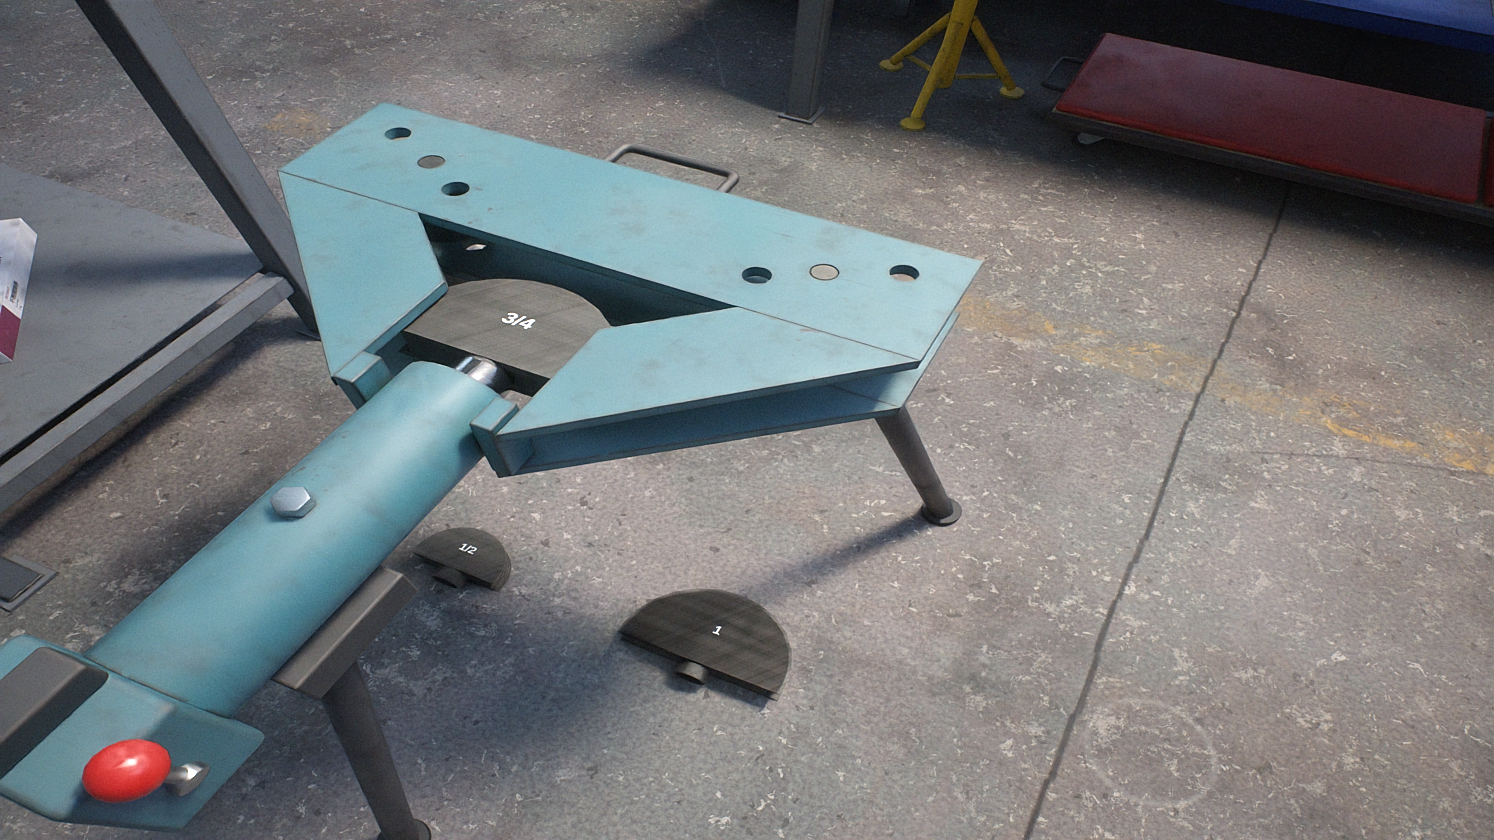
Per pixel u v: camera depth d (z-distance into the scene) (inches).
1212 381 56.57
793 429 25.67
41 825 38.60
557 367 23.85
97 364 46.39
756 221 26.93
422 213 26.79
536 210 26.99
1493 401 56.11
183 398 53.58
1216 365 57.45
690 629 43.26
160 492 49.38
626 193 27.61
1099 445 53.14
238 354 55.89
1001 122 74.03
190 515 48.51
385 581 22.22
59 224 53.16
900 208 66.64
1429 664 44.96
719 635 43.11
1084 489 51.12
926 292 25.17
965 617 45.92
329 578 19.90
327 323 23.83
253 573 19.02
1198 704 43.35
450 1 84.31
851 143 71.65
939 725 42.38
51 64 75.87
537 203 27.20
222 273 50.89
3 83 73.91
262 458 50.99
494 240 26.54
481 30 81.14
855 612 45.94
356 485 20.56
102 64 76.07
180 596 18.60
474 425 21.63
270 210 47.23
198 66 76.25
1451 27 72.40
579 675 43.45
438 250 29.61
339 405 53.56
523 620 45.18
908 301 24.93
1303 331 59.58
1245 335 59.21
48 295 49.44
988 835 39.37
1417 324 60.27
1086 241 64.80
